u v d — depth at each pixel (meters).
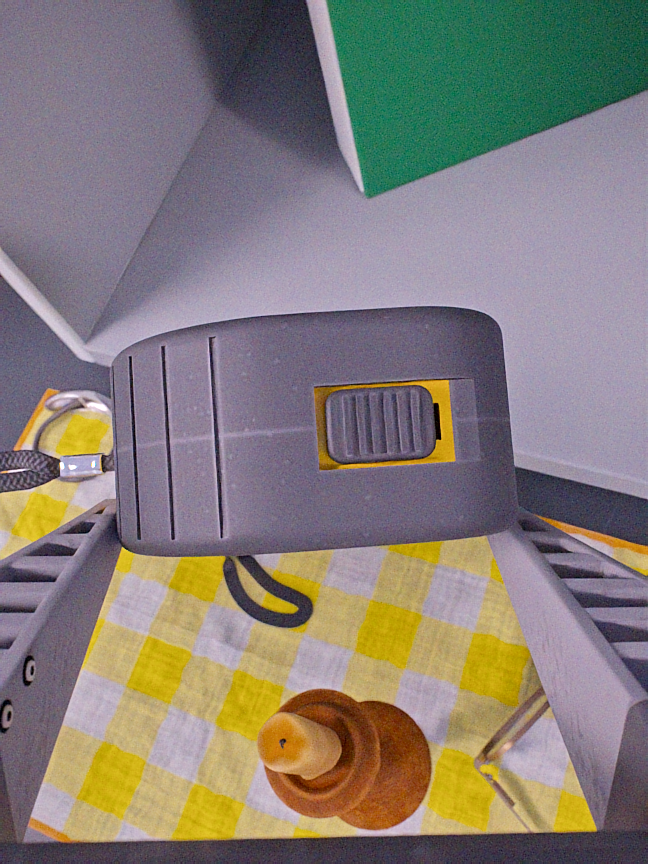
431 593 0.405
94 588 0.121
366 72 0.413
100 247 0.482
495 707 0.375
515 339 0.431
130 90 0.474
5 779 0.084
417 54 0.414
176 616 0.426
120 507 0.126
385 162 0.473
